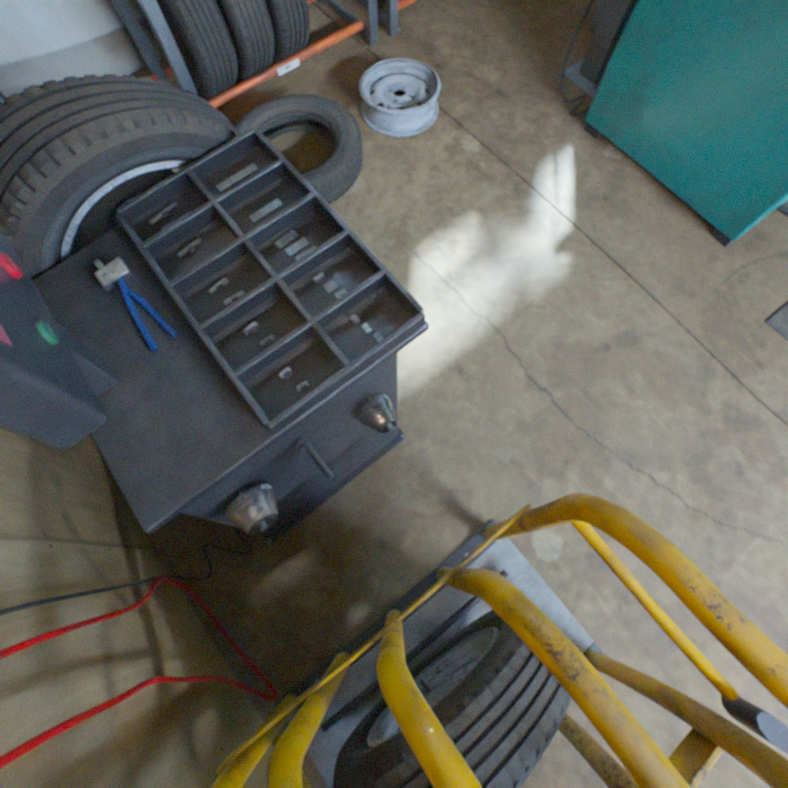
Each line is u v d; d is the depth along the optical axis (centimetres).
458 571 105.4
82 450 159.0
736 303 188.7
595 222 202.6
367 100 210.4
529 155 215.5
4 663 81.4
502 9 250.6
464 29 246.0
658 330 185.3
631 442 171.0
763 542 158.5
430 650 150.0
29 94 88.6
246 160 104.1
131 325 91.2
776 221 201.3
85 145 86.1
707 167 182.6
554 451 170.6
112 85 92.0
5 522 100.2
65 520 120.9
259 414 80.6
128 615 118.2
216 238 97.3
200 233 97.9
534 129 220.9
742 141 169.4
